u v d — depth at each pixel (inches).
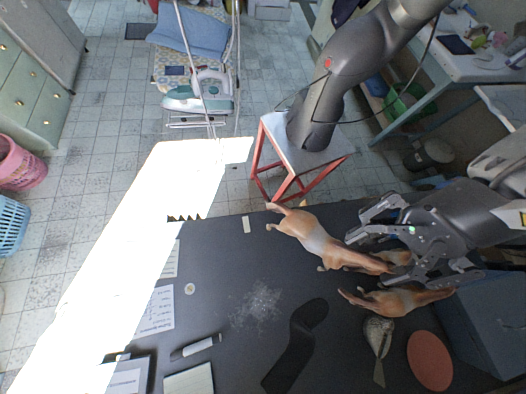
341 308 18.17
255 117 72.33
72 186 53.67
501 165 6.51
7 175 45.00
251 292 17.86
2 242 42.29
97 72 72.42
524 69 44.88
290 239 20.34
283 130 33.10
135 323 15.90
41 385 37.15
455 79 42.19
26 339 39.62
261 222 20.74
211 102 24.71
